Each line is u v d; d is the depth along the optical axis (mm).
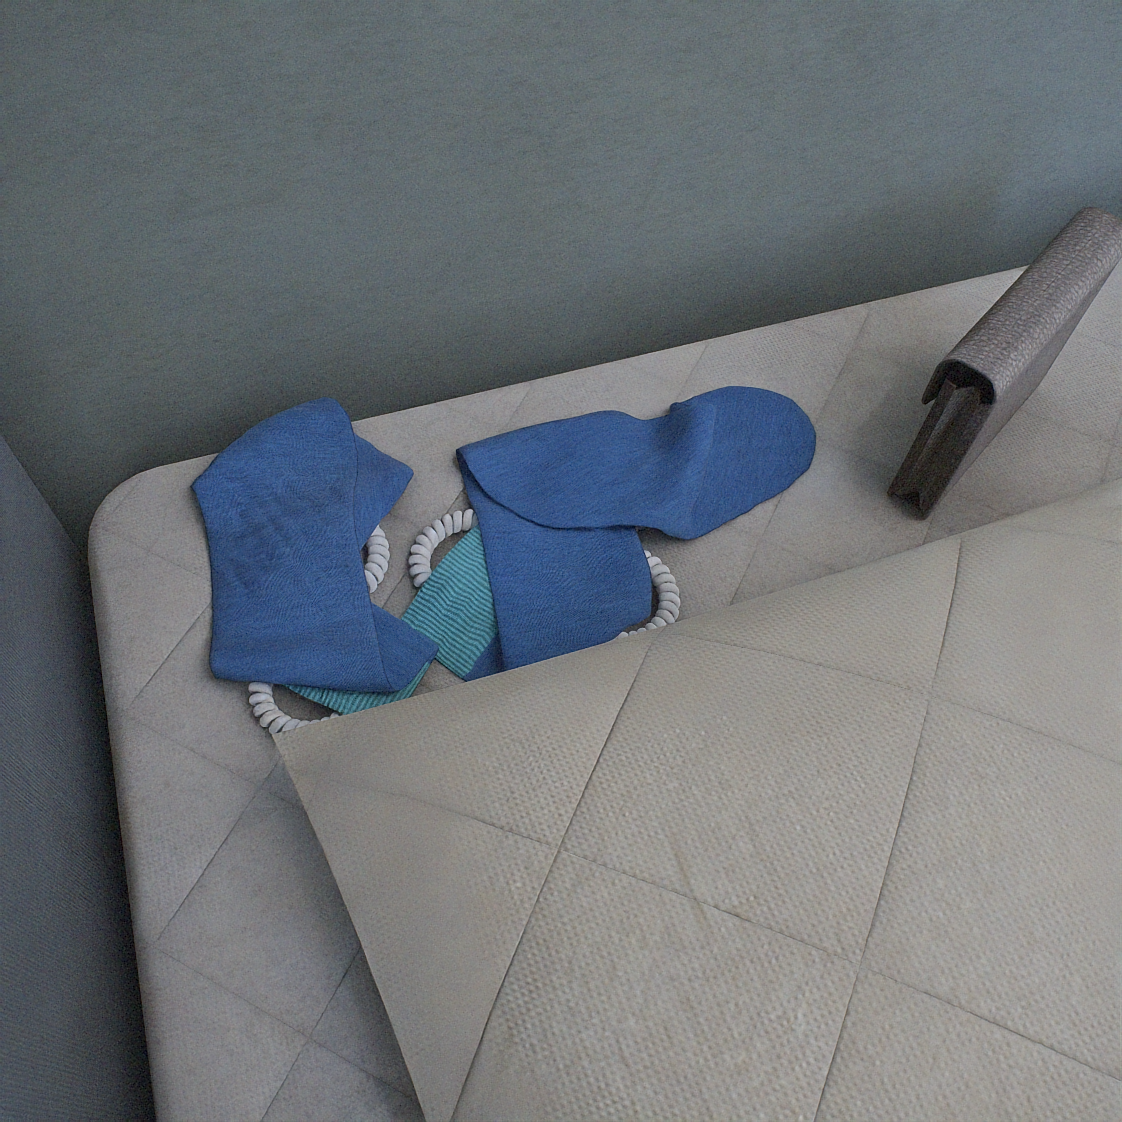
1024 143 592
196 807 425
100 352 506
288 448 509
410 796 342
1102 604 356
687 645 366
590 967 301
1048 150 603
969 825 309
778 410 540
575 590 467
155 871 412
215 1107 370
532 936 310
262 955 397
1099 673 339
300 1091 373
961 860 303
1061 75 557
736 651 359
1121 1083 275
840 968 289
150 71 401
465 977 315
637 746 336
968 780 317
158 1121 372
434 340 572
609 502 491
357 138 454
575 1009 298
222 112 424
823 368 559
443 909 324
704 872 307
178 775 432
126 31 386
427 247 516
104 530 492
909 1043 279
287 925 403
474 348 587
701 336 643
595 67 462
